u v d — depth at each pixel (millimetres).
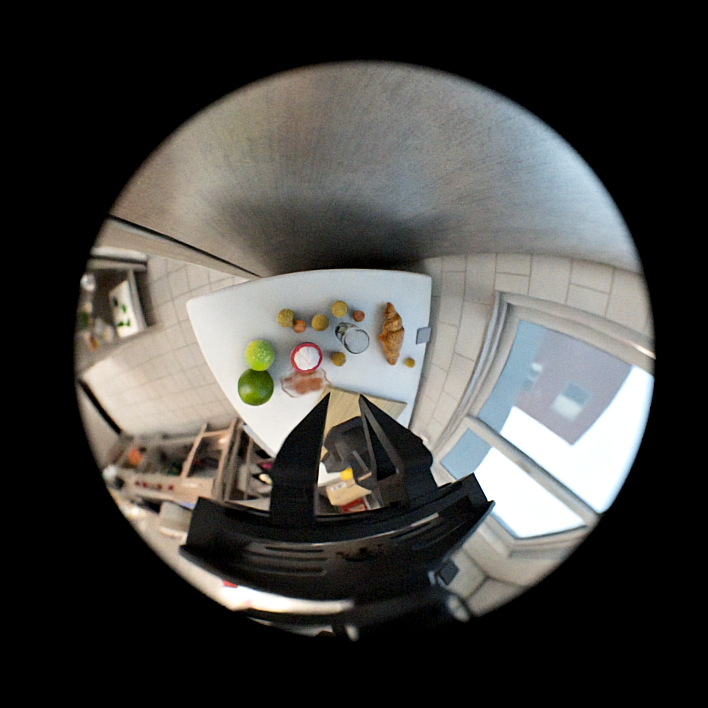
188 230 52
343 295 251
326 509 592
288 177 58
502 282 242
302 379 279
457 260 343
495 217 91
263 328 207
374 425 86
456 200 89
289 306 215
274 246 211
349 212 142
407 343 380
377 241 273
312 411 81
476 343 368
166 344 457
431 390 614
